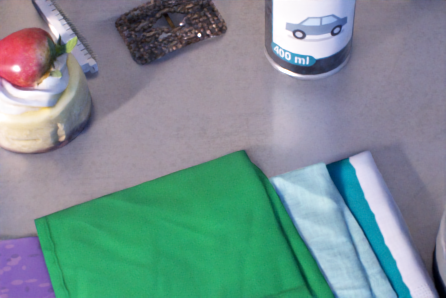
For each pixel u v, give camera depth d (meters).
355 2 0.681
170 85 0.716
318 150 0.680
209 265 0.616
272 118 0.696
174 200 0.644
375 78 0.713
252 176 0.647
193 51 0.733
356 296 0.603
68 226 0.637
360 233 0.630
